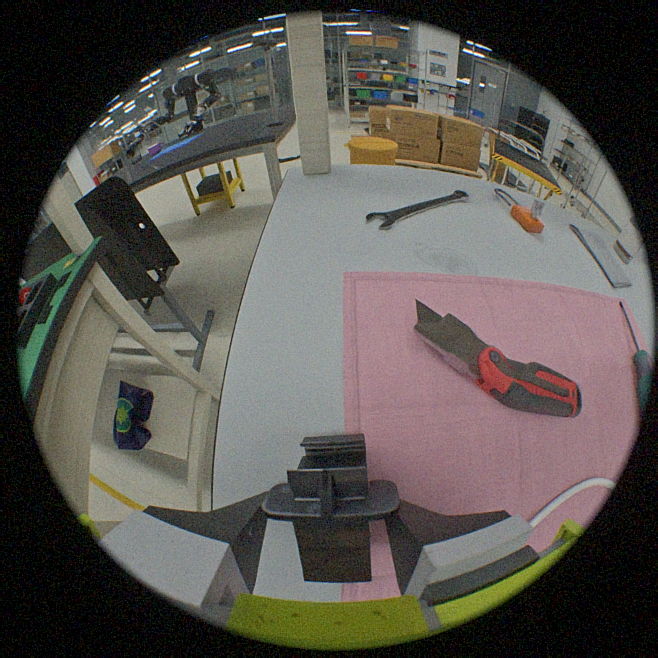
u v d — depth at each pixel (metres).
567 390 0.118
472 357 0.147
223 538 0.052
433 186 0.295
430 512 0.076
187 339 1.101
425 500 0.116
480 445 0.130
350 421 0.145
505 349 0.163
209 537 0.050
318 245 0.227
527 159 0.981
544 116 2.651
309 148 0.278
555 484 0.101
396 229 0.238
